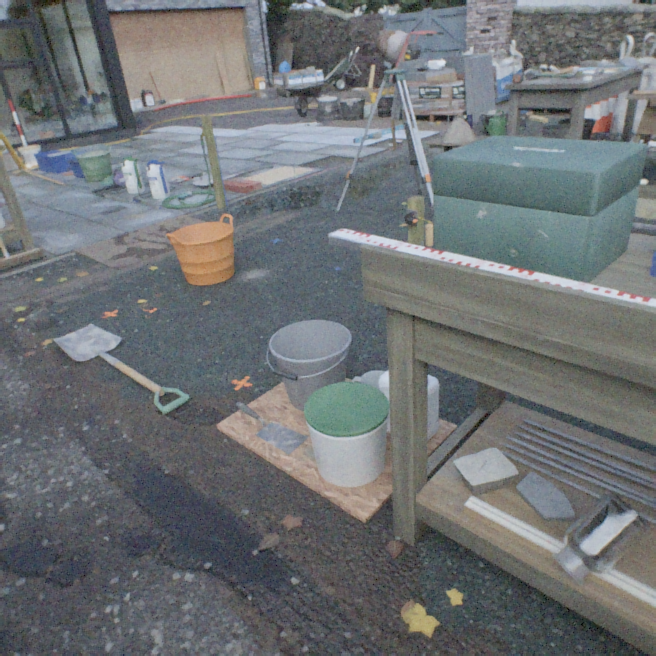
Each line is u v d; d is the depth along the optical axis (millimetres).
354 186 5199
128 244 4116
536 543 1222
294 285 3193
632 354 821
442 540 1512
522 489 1367
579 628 1262
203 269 3236
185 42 15828
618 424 929
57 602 1436
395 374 1254
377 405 1674
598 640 1234
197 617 1368
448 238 1222
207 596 1418
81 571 1522
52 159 6887
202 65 16435
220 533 1600
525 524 1271
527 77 4141
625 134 4842
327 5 18209
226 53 16939
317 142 7486
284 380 2028
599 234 1031
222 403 2186
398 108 8825
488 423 1638
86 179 6393
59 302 3265
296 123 9767
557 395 989
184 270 3303
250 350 2552
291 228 4184
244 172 5945
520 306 920
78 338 2769
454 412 2003
